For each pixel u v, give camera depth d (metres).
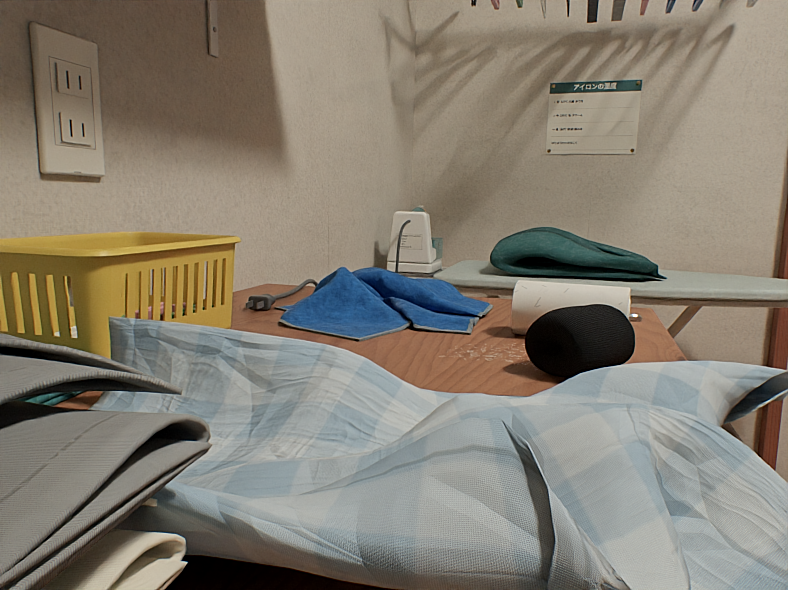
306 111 1.028
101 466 0.125
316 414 0.315
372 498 0.178
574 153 1.565
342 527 0.165
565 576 0.152
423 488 0.175
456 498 0.169
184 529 0.173
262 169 0.899
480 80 1.606
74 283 0.413
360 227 1.317
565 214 1.593
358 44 1.238
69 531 0.112
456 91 1.626
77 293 0.414
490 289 1.232
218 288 0.549
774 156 1.449
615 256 1.192
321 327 0.609
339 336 0.575
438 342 0.566
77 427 0.144
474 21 1.590
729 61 1.448
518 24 1.562
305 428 0.307
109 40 0.603
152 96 0.665
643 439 0.218
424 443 0.198
